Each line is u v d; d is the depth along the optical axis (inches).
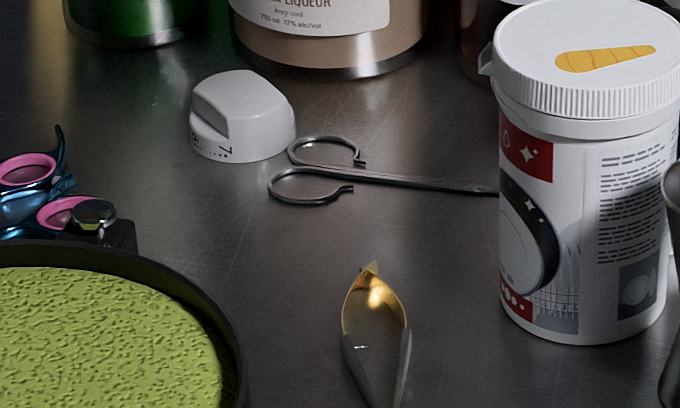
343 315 27.68
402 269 29.11
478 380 26.99
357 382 26.74
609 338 27.65
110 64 33.93
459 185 30.89
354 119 32.64
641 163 26.14
